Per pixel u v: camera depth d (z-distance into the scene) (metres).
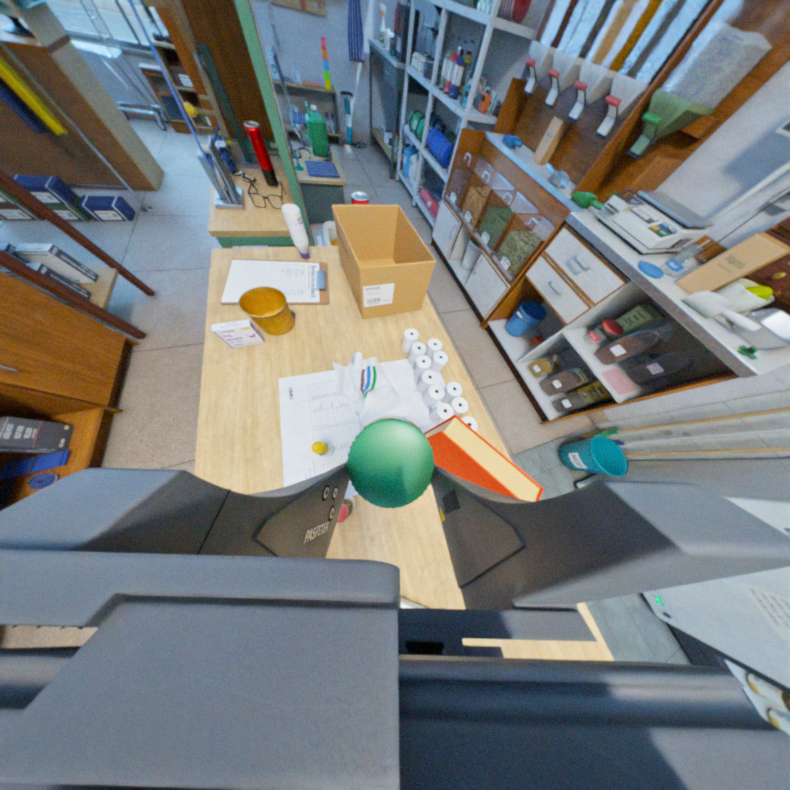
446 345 0.537
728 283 0.730
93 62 2.202
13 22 1.302
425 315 0.574
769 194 0.780
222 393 0.395
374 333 0.518
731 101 0.793
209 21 0.688
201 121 2.643
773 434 0.882
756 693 0.866
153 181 1.950
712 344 0.694
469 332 1.778
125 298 1.415
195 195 2.049
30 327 0.840
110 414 1.083
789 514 0.623
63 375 0.902
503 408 1.486
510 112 1.489
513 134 1.593
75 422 0.972
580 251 0.993
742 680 0.888
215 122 0.869
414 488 0.116
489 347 1.735
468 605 0.075
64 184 1.563
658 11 0.850
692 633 0.907
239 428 0.372
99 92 1.604
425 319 0.567
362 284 0.430
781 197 0.716
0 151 1.573
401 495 0.115
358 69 2.706
